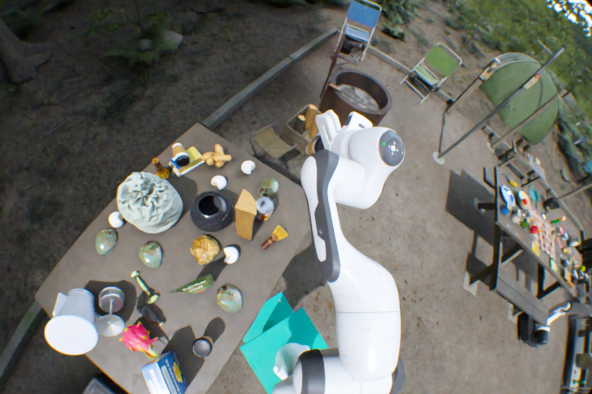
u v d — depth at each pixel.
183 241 0.844
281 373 0.828
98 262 0.730
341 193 0.415
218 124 2.260
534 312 1.626
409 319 1.817
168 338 0.686
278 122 2.468
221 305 0.753
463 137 2.391
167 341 0.681
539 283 1.924
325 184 0.385
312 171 0.401
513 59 4.100
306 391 0.307
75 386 1.049
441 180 2.664
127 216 0.662
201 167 0.997
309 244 1.937
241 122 2.360
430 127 3.115
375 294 0.310
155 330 0.687
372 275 0.325
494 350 1.811
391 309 0.303
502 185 1.799
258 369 0.826
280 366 0.785
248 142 2.265
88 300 0.601
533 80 1.462
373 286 0.316
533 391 1.622
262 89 2.665
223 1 3.398
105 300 0.623
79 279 0.683
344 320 0.316
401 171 2.557
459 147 3.097
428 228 2.289
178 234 0.851
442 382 1.597
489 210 2.670
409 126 2.986
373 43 3.123
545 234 1.692
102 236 0.743
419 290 1.958
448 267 2.134
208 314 0.753
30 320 1.063
